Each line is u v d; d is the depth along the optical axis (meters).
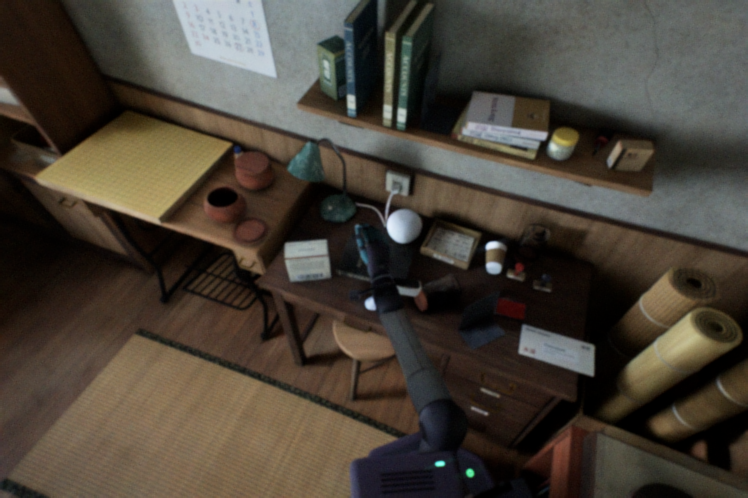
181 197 1.511
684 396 1.324
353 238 1.503
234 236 1.427
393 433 1.807
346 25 0.988
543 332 1.324
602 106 1.106
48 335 2.051
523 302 1.388
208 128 1.708
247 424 1.819
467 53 1.124
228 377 1.935
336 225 1.567
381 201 1.647
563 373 1.251
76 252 2.332
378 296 1.172
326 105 1.192
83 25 1.563
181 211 1.504
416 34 0.974
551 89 1.117
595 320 1.715
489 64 1.125
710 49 0.956
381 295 1.174
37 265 2.278
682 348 1.083
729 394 1.165
